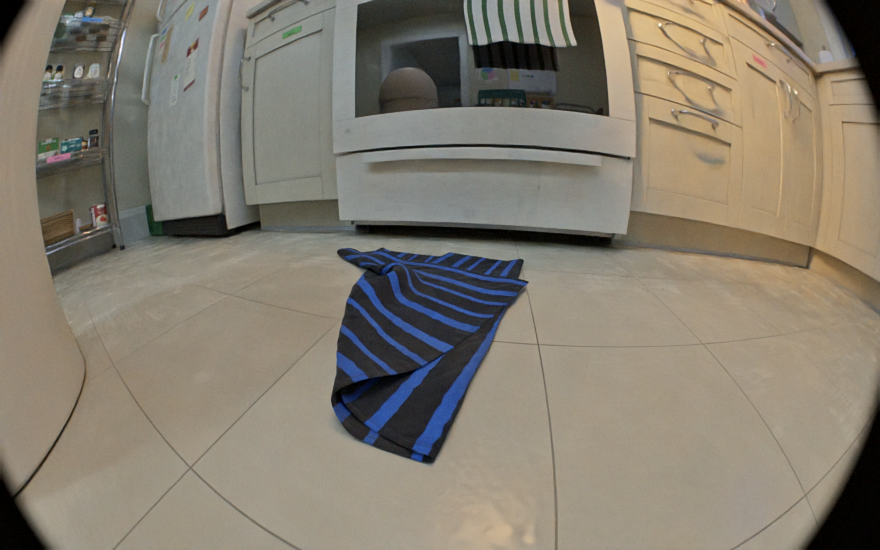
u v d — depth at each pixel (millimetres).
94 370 131
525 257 528
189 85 599
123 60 580
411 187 627
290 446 139
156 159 769
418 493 116
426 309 325
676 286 348
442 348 246
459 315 308
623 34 358
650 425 129
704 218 463
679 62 355
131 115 807
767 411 73
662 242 579
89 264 552
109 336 197
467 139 549
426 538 88
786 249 370
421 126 565
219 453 117
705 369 158
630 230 602
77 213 581
